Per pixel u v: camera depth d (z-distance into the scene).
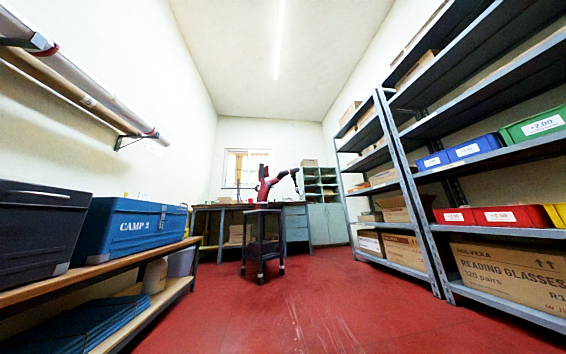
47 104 0.676
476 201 1.026
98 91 0.696
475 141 0.765
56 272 0.401
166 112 1.516
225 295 1.072
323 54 2.142
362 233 1.664
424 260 0.974
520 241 0.851
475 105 0.869
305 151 3.328
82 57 0.809
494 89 0.765
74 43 0.775
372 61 1.983
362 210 2.201
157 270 0.943
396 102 1.267
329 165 3.278
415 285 1.067
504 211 0.674
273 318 0.799
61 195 0.387
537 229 0.576
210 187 2.737
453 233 1.151
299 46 2.025
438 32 0.983
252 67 2.271
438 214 0.926
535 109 0.802
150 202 0.740
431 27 0.954
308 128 3.546
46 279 0.389
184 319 0.831
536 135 0.594
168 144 1.206
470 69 1.000
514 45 0.858
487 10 0.698
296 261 1.792
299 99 2.942
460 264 0.841
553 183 0.754
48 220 0.388
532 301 0.620
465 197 1.072
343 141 2.067
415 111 1.390
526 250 0.656
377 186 1.373
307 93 2.808
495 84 0.734
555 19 0.738
